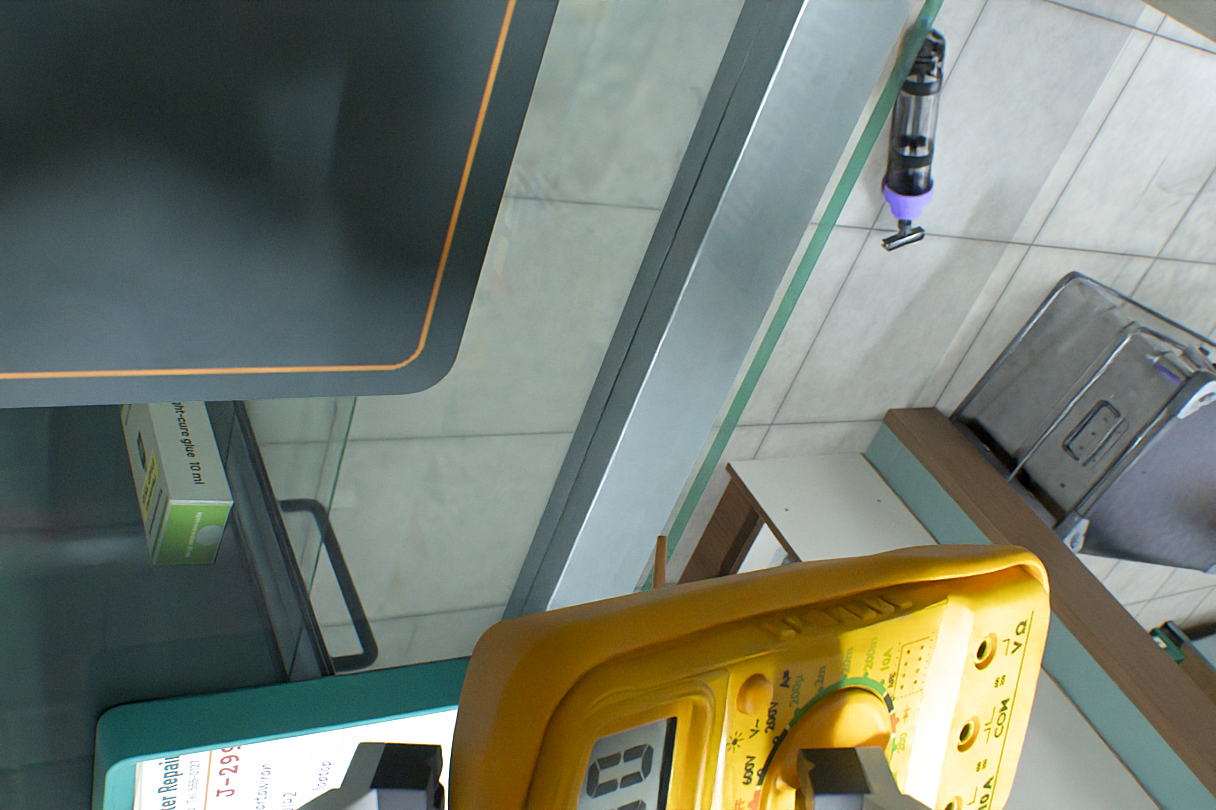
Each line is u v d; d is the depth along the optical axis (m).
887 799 0.178
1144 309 2.253
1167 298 2.291
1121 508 2.015
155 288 0.251
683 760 0.187
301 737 0.382
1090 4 1.630
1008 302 2.045
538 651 0.172
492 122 0.261
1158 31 1.735
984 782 0.242
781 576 0.206
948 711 0.225
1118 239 2.068
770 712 0.195
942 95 1.624
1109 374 1.976
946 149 1.704
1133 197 2.001
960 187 1.776
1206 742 1.611
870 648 0.209
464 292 0.291
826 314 1.840
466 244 0.281
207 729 0.343
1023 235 1.932
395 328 0.289
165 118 0.227
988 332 2.081
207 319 0.262
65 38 0.208
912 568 0.222
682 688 0.177
